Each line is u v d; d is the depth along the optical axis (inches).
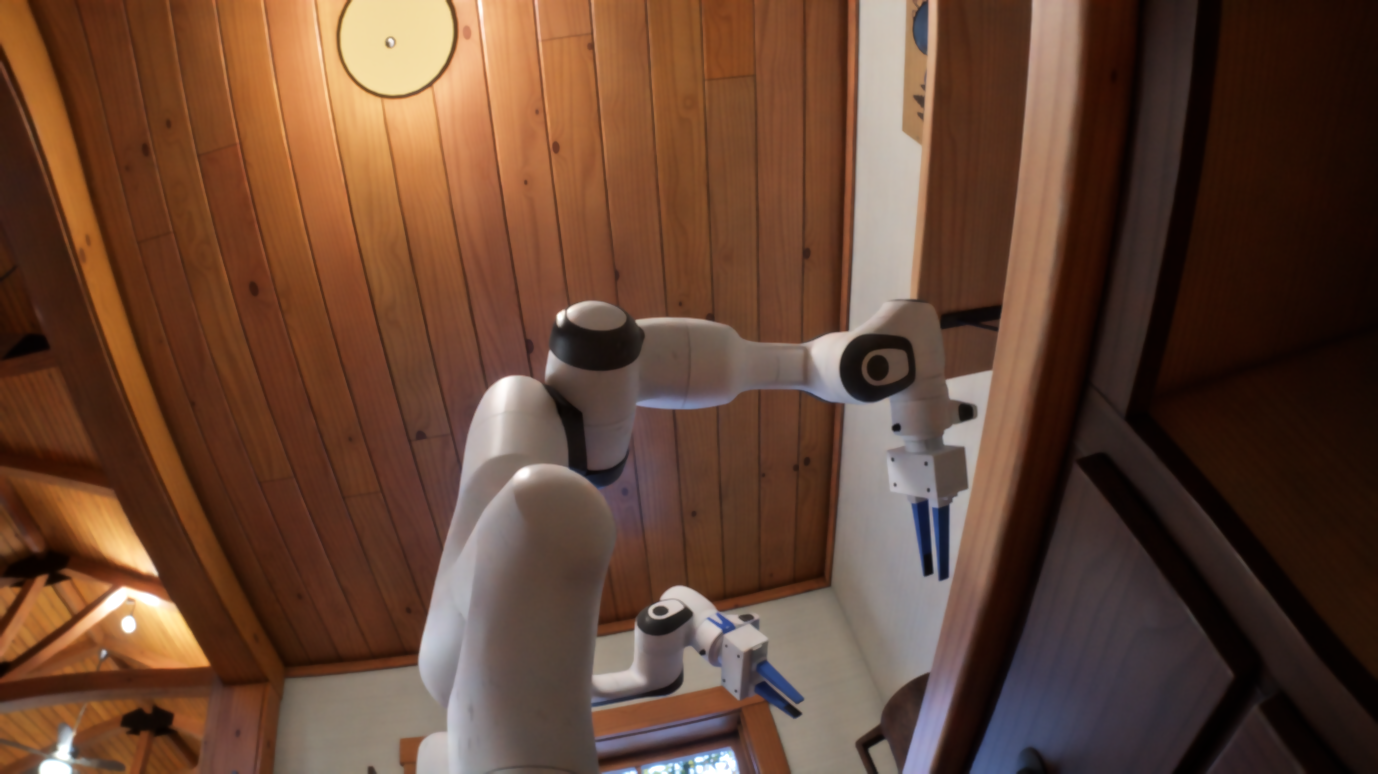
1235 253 14.69
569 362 34.29
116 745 281.48
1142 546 13.55
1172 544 13.48
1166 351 15.53
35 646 196.60
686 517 105.24
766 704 99.62
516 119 74.93
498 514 23.54
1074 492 15.80
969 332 53.64
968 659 20.72
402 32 63.70
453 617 24.31
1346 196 14.87
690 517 105.40
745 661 54.91
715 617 58.85
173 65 62.05
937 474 42.39
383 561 97.73
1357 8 12.24
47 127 56.43
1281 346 16.78
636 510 102.69
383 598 100.86
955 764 24.04
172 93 63.37
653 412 95.70
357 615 101.43
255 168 70.01
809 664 105.36
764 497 106.65
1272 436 14.62
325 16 64.90
